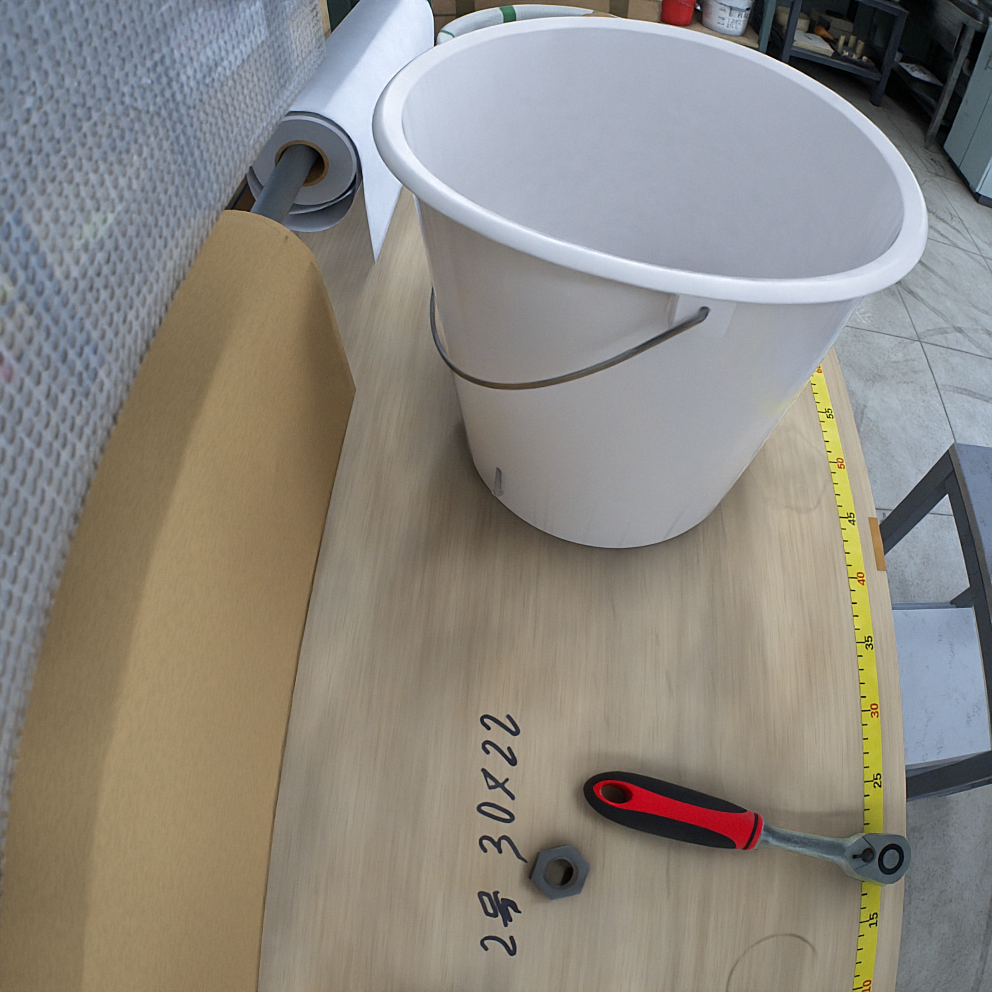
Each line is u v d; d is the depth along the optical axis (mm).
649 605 424
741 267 430
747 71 323
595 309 238
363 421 499
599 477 353
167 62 483
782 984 293
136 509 241
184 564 251
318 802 364
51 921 159
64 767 188
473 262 258
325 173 446
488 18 1099
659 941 317
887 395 1517
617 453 326
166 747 223
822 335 253
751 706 387
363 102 440
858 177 292
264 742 309
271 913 328
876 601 417
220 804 254
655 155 407
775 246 390
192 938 211
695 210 428
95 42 98
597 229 469
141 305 297
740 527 450
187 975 201
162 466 254
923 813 1008
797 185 348
